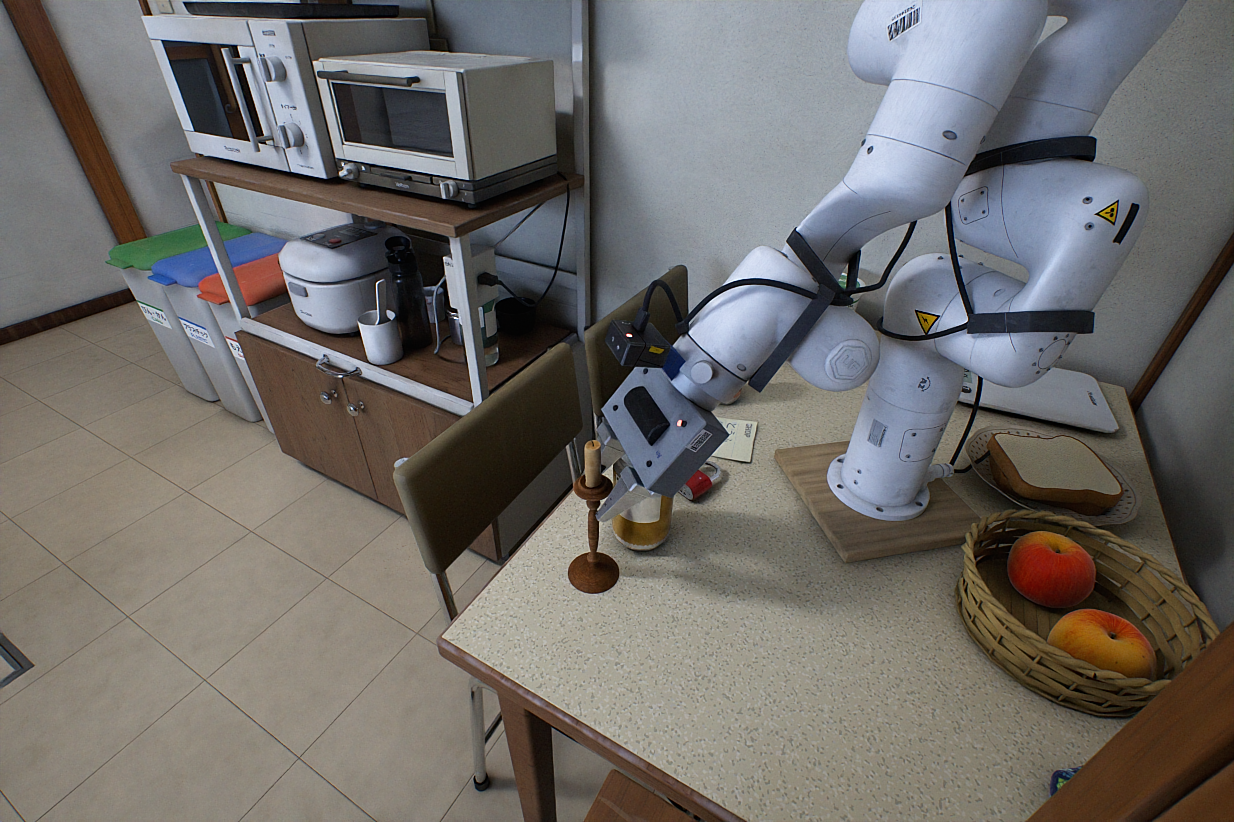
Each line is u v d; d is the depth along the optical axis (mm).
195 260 1853
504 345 1505
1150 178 898
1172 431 900
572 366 937
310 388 1559
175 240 2002
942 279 579
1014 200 508
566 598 638
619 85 1238
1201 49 808
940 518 724
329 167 1201
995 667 578
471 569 1579
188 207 3043
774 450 855
